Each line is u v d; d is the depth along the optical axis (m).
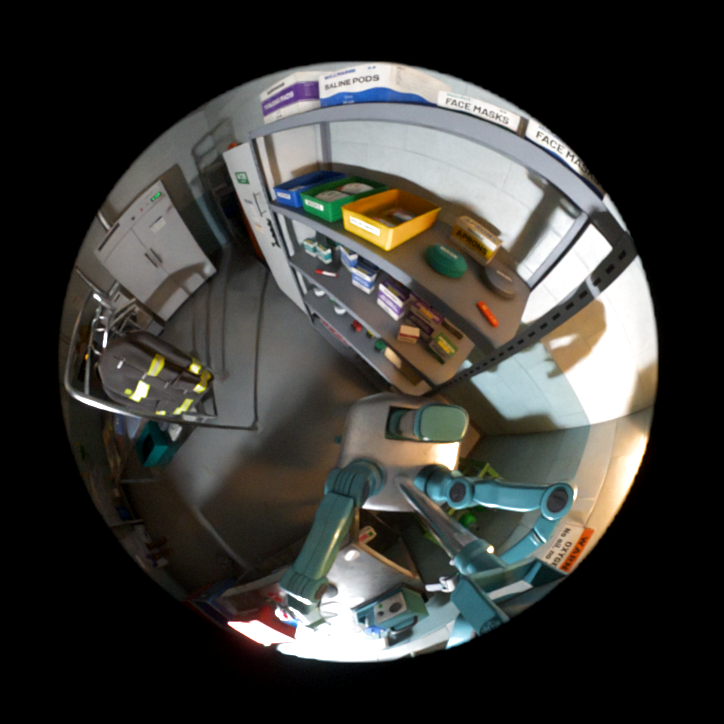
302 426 1.634
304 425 1.638
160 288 1.577
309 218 0.582
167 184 0.823
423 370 0.826
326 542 0.304
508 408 1.035
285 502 1.378
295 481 1.457
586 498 0.208
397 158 0.468
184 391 0.864
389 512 1.362
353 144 0.495
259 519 1.287
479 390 1.206
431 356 0.849
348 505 0.389
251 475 1.450
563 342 0.475
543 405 0.737
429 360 0.842
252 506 1.333
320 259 1.061
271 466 1.495
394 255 0.500
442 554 0.682
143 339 0.486
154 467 1.156
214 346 1.904
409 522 1.276
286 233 1.004
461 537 0.175
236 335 1.948
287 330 1.960
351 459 0.650
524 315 0.594
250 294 2.150
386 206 0.581
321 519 0.356
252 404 1.690
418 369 0.827
